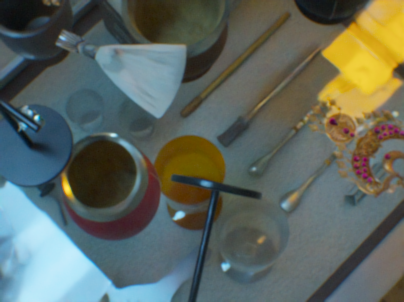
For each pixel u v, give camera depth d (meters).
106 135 0.631
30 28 0.761
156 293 0.957
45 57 0.731
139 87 0.457
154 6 0.742
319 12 0.730
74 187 0.697
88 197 0.721
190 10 0.755
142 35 0.675
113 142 0.633
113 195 0.722
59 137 0.448
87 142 0.631
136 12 0.709
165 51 0.464
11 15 0.739
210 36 0.658
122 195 0.722
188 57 0.679
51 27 0.679
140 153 0.635
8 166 0.444
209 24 0.751
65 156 0.445
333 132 0.448
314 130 0.447
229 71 1.040
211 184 0.393
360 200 0.994
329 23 0.772
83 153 0.665
